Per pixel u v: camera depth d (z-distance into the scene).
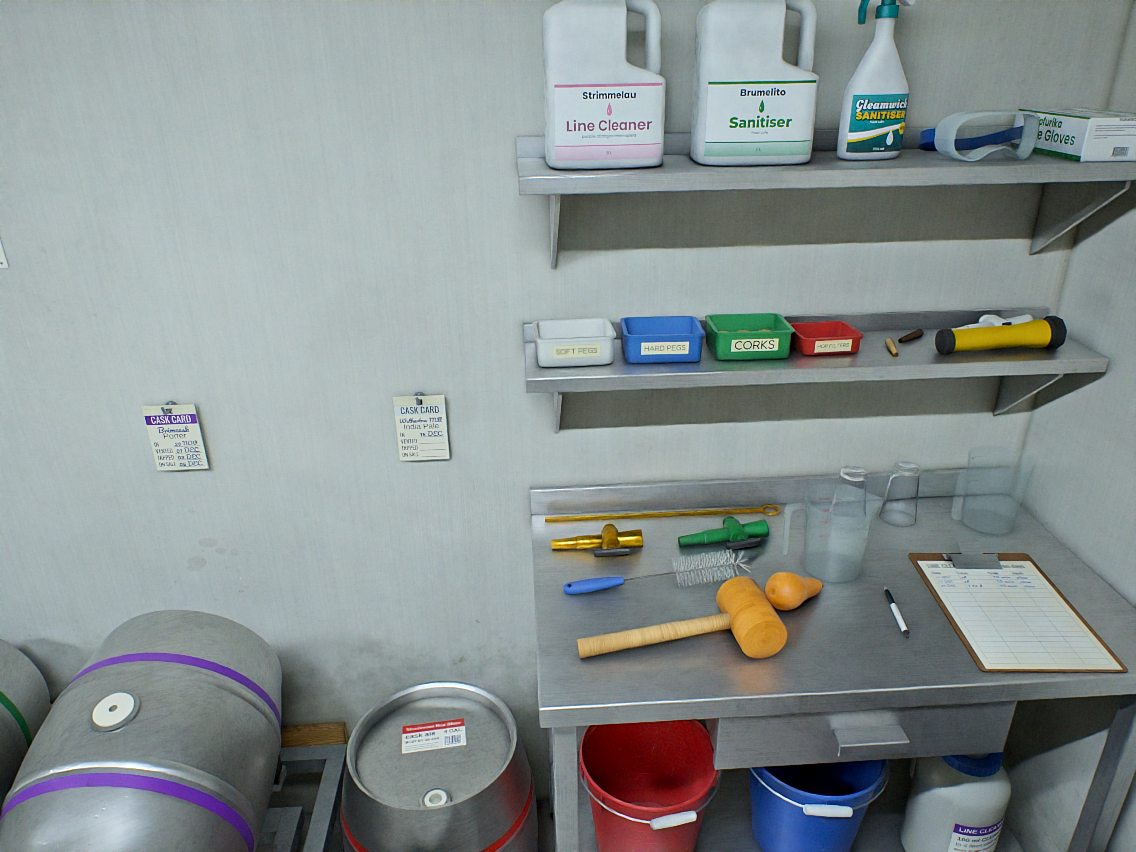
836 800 1.545
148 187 1.424
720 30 1.211
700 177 1.241
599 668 1.299
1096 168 1.273
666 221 1.505
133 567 1.743
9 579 1.737
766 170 1.246
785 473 1.746
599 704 1.228
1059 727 1.669
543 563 1.567
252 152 1.411
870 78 1.287
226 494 1.684
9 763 1.523
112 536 1.709
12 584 1.742
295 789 2.041
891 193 1.509
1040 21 1.401
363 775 1.619
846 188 1.500
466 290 1.536
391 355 1.580
